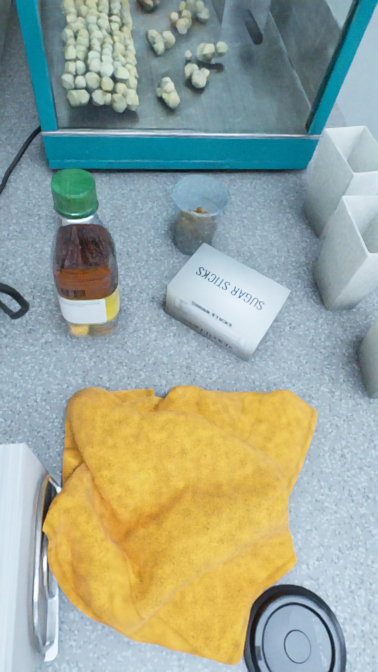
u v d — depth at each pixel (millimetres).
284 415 464
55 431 456
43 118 566
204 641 360
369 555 425
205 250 524
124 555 371
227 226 630
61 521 368
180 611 370
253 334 470
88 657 364
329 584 408
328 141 554
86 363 499
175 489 395
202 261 515
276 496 375
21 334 510
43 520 374
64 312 467
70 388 482
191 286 495
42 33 486
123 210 626
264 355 527
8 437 448
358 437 485
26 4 454
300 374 519
